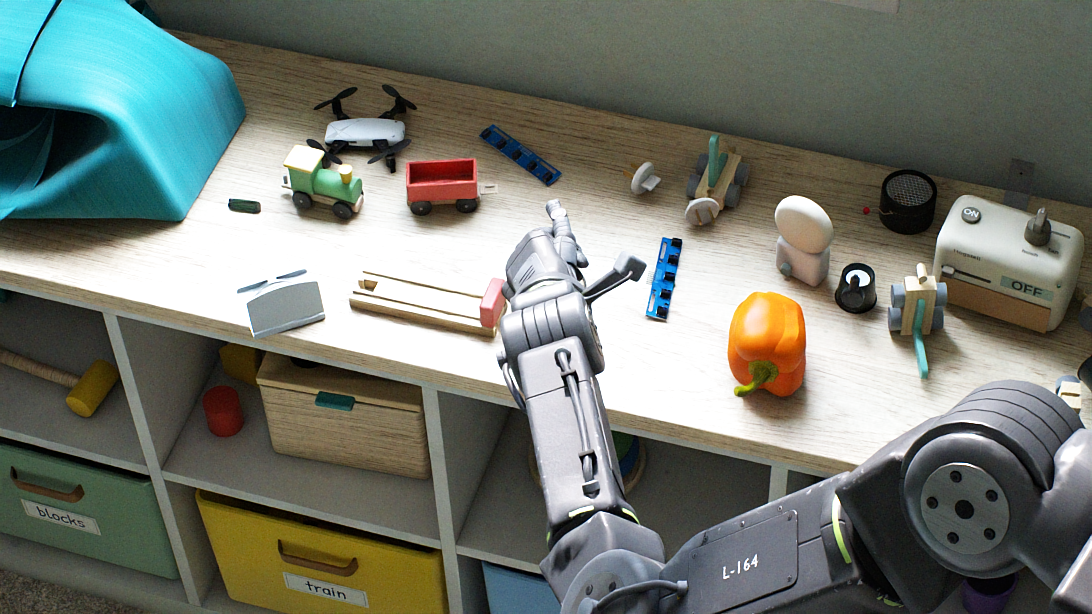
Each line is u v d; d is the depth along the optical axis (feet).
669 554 6.849
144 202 6.519
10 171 6.682
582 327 5.185
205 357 7.351
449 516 6.789
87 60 6.476
